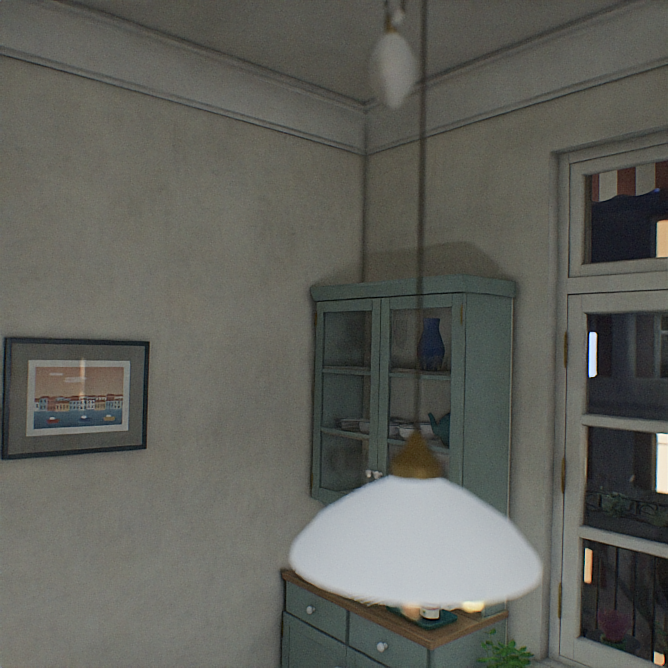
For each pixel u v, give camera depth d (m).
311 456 2.932
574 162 2.364
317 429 2.858
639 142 2.177
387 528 0.915
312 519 2.935
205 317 2.588
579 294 2.333
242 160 2.699
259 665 2.747
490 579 0.865
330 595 2.537
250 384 2.723
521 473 2.423
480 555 0.886
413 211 2.892
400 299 2.496
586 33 2.132
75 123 2.256
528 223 2.436
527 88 2.411
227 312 2.653
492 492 2.368
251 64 2.526
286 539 2.841
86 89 2.280
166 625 2.473
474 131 2.644
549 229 2.368
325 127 2.933
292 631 2.729
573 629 2.299
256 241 2.744
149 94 2.423
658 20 1.992
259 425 2.752
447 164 2.749
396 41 1.069
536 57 2.309
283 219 2.834
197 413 2.564
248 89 2.628
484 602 0.917
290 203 2.858
